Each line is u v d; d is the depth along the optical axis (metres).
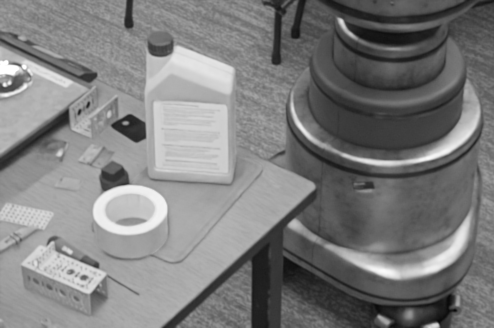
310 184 2.364
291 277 3.256
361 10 2.587
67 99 2.462
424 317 2.961
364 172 2.804
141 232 2.195
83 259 2.197
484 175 3.528
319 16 4.052
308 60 3.892
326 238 2.959
